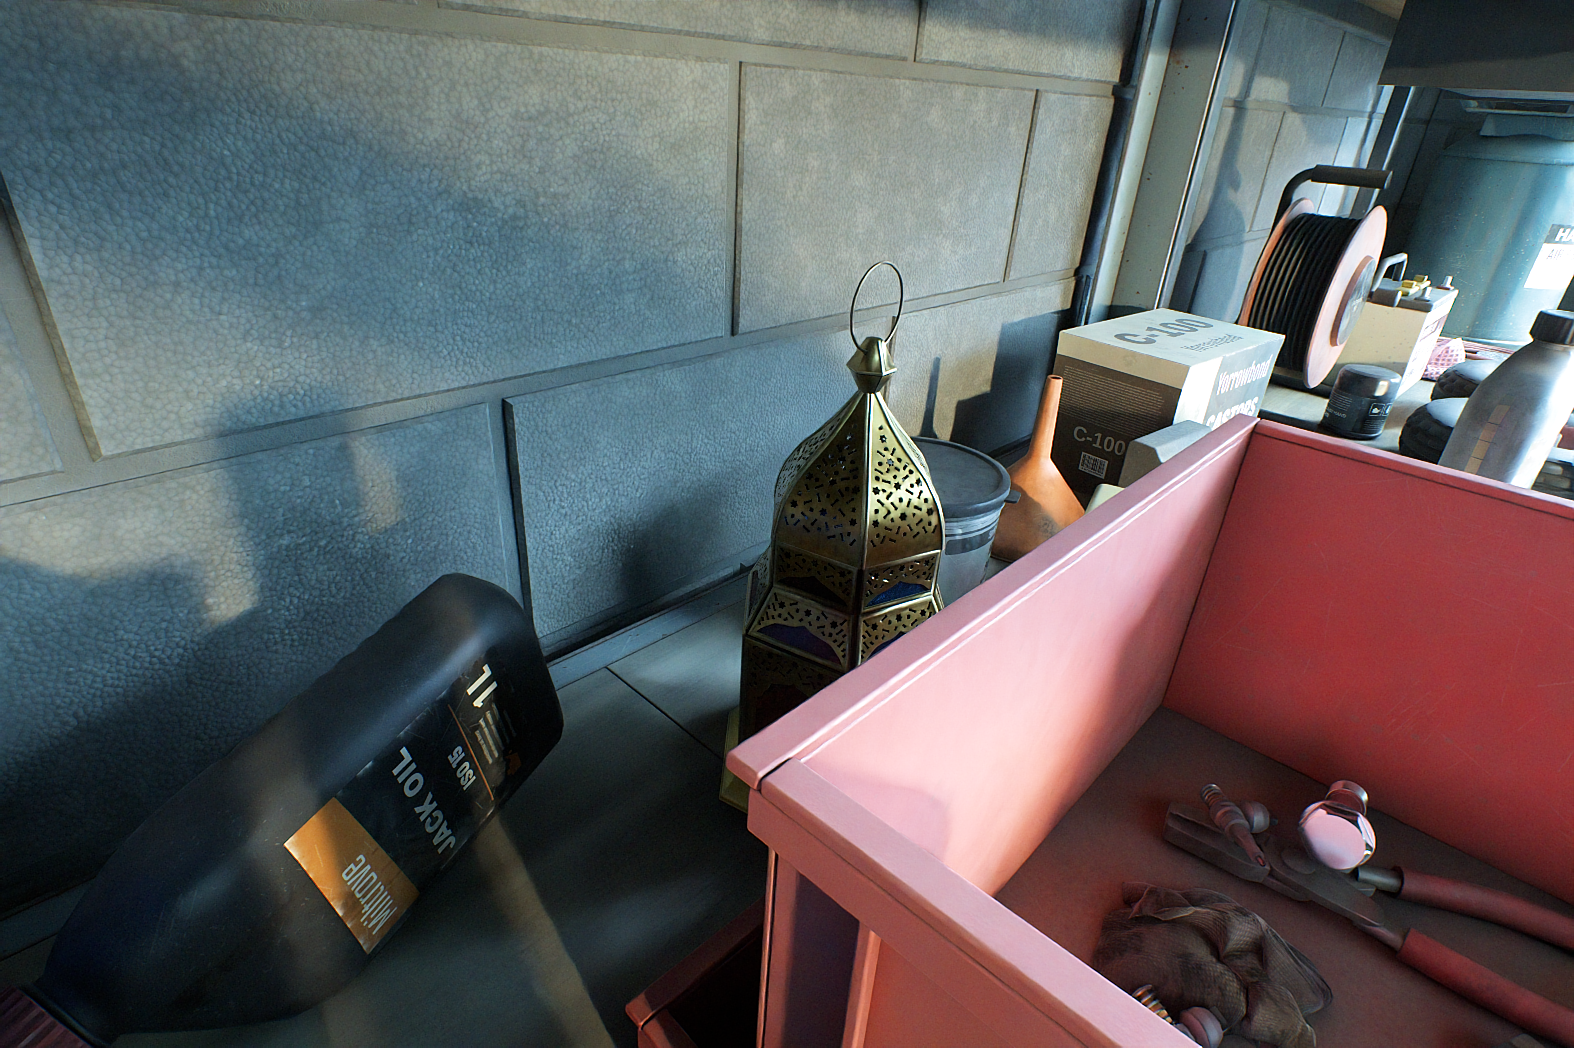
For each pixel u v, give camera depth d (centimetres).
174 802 31.3
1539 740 33.5
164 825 30.4
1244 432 36.4
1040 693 28.0
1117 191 94.8
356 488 47.3
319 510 46.2
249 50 36.8
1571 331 69.5
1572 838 33.8
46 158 33.4
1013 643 24.3
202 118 36.4
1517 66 109.0
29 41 31.9
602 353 56.0
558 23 46.6
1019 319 95.5
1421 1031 29.3
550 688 43.4
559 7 45.8
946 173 75.9
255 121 37.8
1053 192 90.8
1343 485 35.6
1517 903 32.7
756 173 60.0
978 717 24.4
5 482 36.2
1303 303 112.7
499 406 52.4
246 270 39.7
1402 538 34.7
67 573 38.9
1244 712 41.6
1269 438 37.0
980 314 88.9
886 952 16.3
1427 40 114.3
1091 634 30.0
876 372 38.8
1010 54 76.4
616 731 52.2
